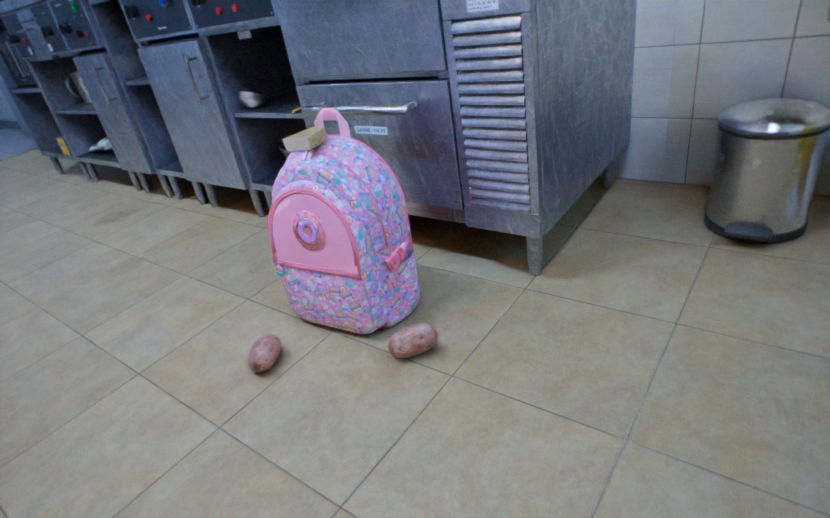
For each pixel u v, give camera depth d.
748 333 0.978
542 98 1.034
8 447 1.058
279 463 0.903
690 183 1.556
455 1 1.009
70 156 2.787
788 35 1.254
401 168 1.310
